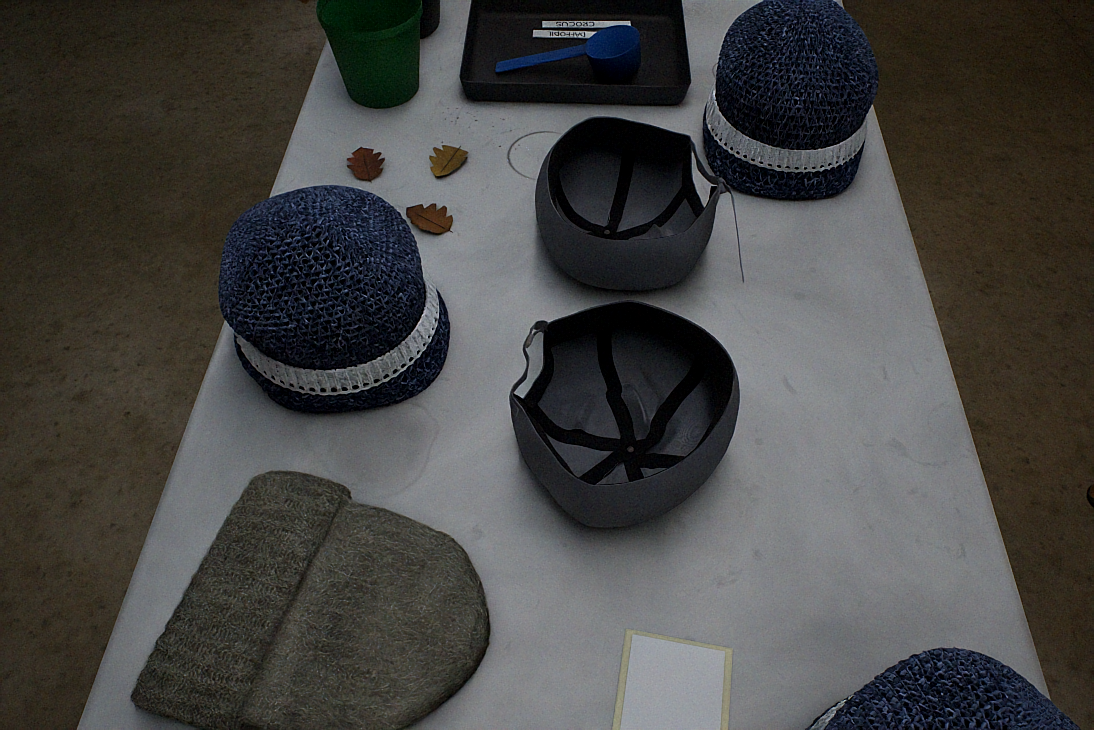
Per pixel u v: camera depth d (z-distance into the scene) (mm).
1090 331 1853
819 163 980
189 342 1830
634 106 1125
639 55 1122
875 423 823
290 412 830
